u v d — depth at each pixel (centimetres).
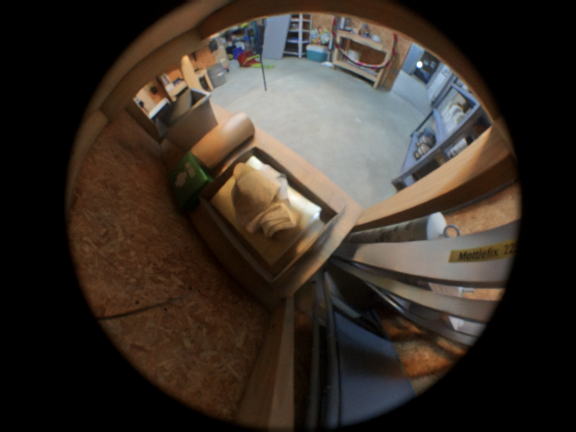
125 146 21.0
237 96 112.6
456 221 37.2
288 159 53.7
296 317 49.8
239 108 104.7
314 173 55.6
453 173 10.2
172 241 29.5
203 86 112.4
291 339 20.8
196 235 46.1
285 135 92.2
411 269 14.5
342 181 81.8
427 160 45.7
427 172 58.4
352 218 50.4
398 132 98.1
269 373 9.3
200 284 27.0
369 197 78.9
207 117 54.7
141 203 23.7
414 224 25.3
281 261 42.8
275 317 33.5
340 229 49.3
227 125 46.8
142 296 8.7
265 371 10.1
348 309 60.2
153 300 10.5
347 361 13.3
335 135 92.5
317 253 47.0
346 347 18.2
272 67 140.1
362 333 26.8
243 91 115.6
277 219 33.5
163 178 48.1
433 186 15.2
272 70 135.0
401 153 90.1
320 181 50.9
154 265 17.0
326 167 84.5
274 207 36.3
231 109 105.0
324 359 16.5
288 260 42.9
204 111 50.0
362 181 81.9
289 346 17.9
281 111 100.7
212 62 96.5
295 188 49.6
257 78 126.4
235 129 48.6
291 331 24.3
